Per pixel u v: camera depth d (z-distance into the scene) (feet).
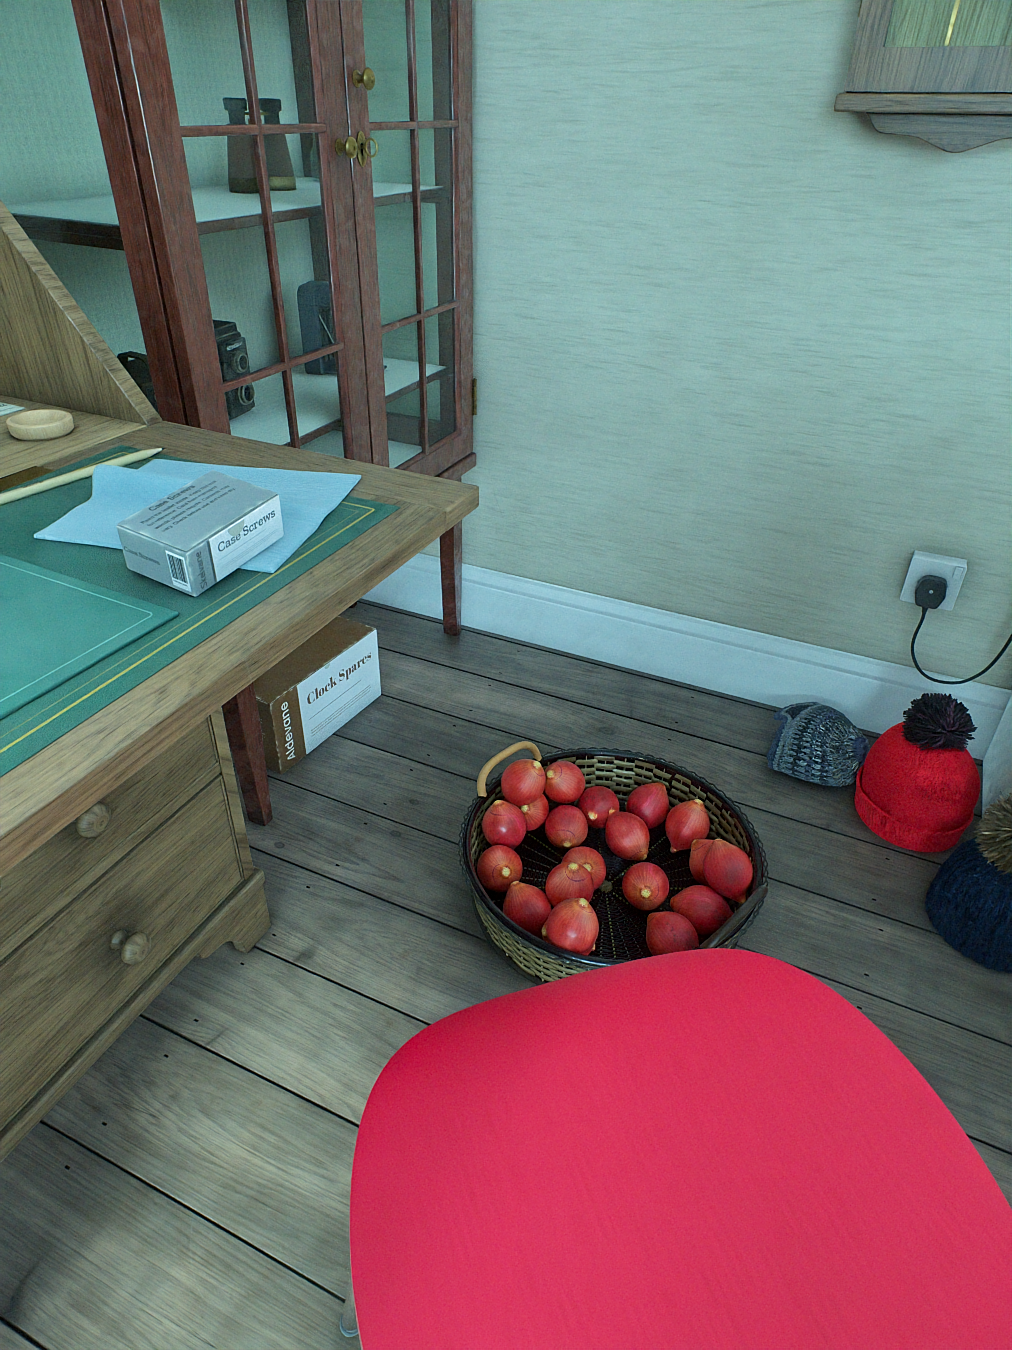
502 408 5.669
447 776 5.167
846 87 3.704
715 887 4.115
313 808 4.912
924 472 4.777
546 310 5.222
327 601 1.867
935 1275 1.703
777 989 2.206
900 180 4.183
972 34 3.801
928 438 4.684
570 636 6.274
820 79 4.124
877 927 4.288
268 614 1.797
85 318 2.727
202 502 1.911
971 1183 1.829
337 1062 3.632
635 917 4.283
